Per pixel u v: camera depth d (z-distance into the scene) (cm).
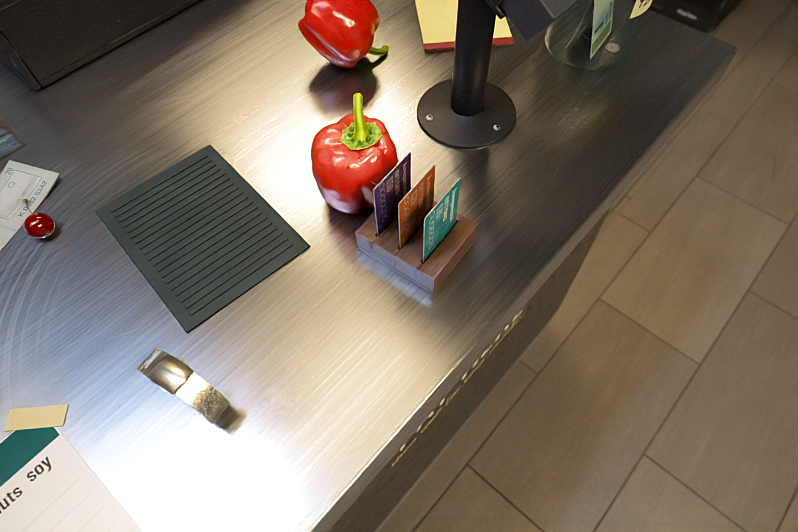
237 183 56.6
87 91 65.3
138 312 49.0
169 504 40.3
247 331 47.8
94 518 39.8
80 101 64.4
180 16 73.0
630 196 170.8
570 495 124.6
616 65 65.8
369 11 60.7
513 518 122.3
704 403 135.3
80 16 64.0
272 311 48.8
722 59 66.0
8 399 44.9
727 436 130.9
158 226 53.7
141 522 39.7
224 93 64.6
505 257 51.4
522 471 127.6
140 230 53.5
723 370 139.8
